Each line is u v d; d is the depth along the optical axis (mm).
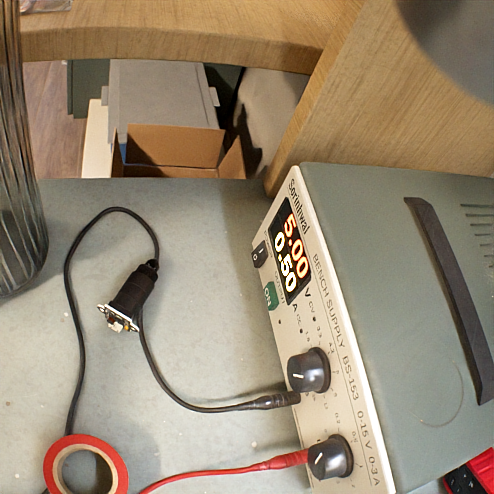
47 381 232
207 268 309
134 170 903
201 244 319
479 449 174
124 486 194
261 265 300
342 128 298
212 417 252
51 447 193
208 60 295
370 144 319
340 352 202
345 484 192
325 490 212
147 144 857
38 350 241
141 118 932
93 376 244
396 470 161
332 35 240
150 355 260
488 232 268
